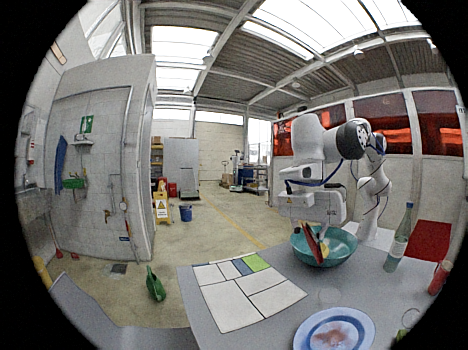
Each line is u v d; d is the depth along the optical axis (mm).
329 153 359
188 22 2957
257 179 5440
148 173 1934
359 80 5335
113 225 1081
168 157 4868
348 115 1879
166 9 2049
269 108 11729
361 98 1605
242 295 322
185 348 206
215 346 140
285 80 6936
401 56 2000
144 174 1635
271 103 10896
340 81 6086
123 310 469
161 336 226
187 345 223
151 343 170
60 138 637
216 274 415
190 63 5439
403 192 1119
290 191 334
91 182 957
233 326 207
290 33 3500
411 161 1007
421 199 831
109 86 915
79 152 856
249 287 357
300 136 347
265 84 7326
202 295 309
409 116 935
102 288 556
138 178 1305
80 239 813
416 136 886
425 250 261
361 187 726
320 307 235
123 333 138
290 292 320
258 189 5358
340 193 285
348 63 4424
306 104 9597
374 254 387
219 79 7331
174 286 979
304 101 9615
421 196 837
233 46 4618
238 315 245
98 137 978
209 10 2329
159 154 8340
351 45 3128
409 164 1039
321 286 319
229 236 2171
